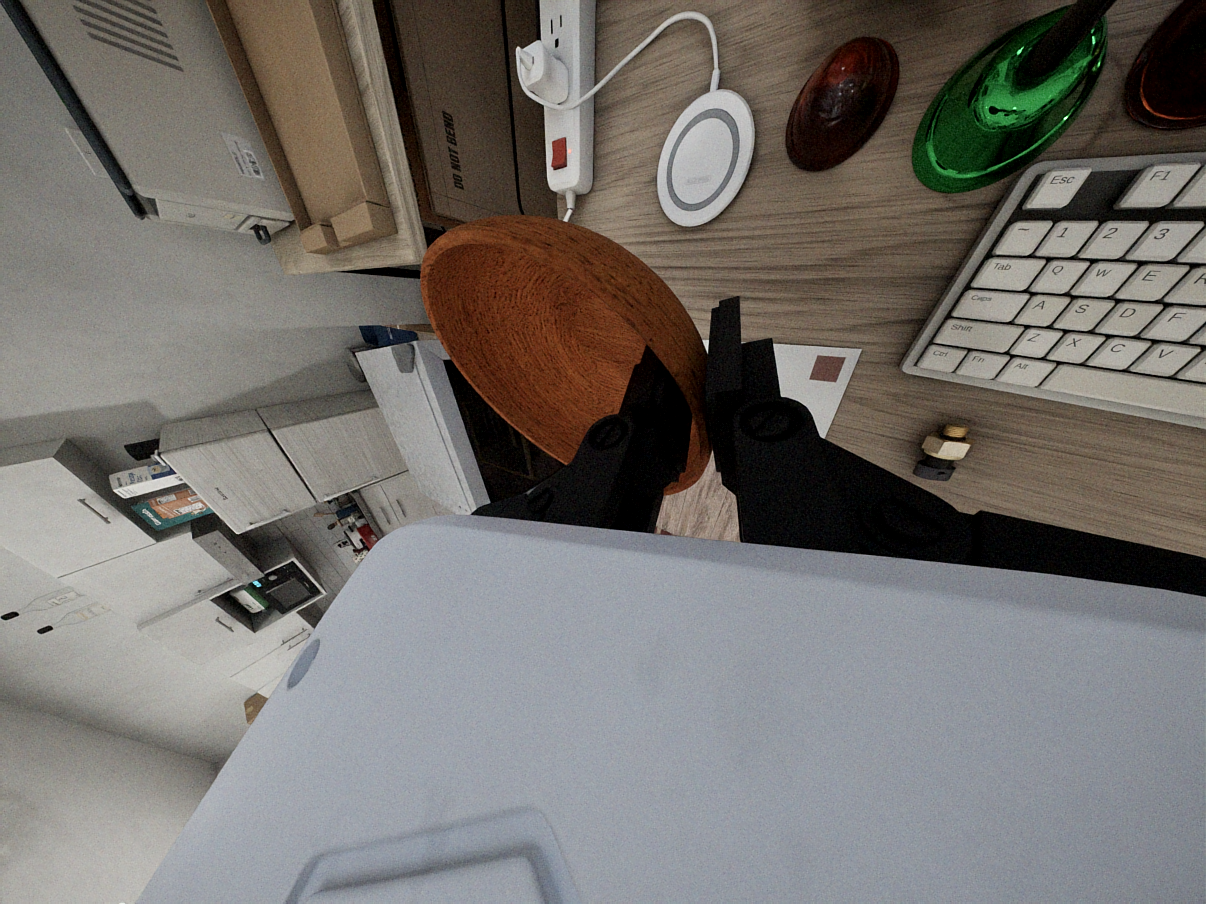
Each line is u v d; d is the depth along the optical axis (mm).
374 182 286
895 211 198
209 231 597
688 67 228
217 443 1377
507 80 376
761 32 197
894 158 188
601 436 58
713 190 248
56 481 1178
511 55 405
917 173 184
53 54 276
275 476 1604
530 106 453
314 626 2344
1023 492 219
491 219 56
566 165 291
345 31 235
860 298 229
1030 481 214
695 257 287
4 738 1281
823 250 230
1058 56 114
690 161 249
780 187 228
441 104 361
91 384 1316
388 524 2306
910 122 178
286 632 2137
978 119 144
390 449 2094
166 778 1834
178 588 1592
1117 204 137
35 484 1139
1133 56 129
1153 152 137
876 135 188
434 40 333
